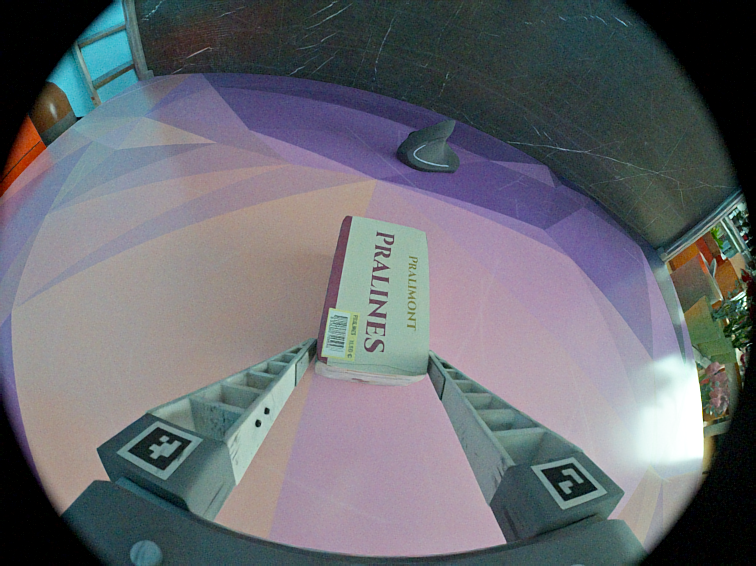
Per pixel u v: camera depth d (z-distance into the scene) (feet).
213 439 0.181
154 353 0.560
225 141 1.039
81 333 0.505
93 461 0.353
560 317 0.896
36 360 0.393
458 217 1.036
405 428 0.613
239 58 1.444
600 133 1.208
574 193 1.537
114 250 0.664
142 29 1.034
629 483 0.563
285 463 0.517
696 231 1.184
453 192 1.119
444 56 1.231
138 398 0.490
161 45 1.240
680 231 1.355
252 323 0.670
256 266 0.754
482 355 0.753
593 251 1.210
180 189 0.848
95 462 0.354
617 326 0.962
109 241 0.674
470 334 0.780
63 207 0.681
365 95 1.544
